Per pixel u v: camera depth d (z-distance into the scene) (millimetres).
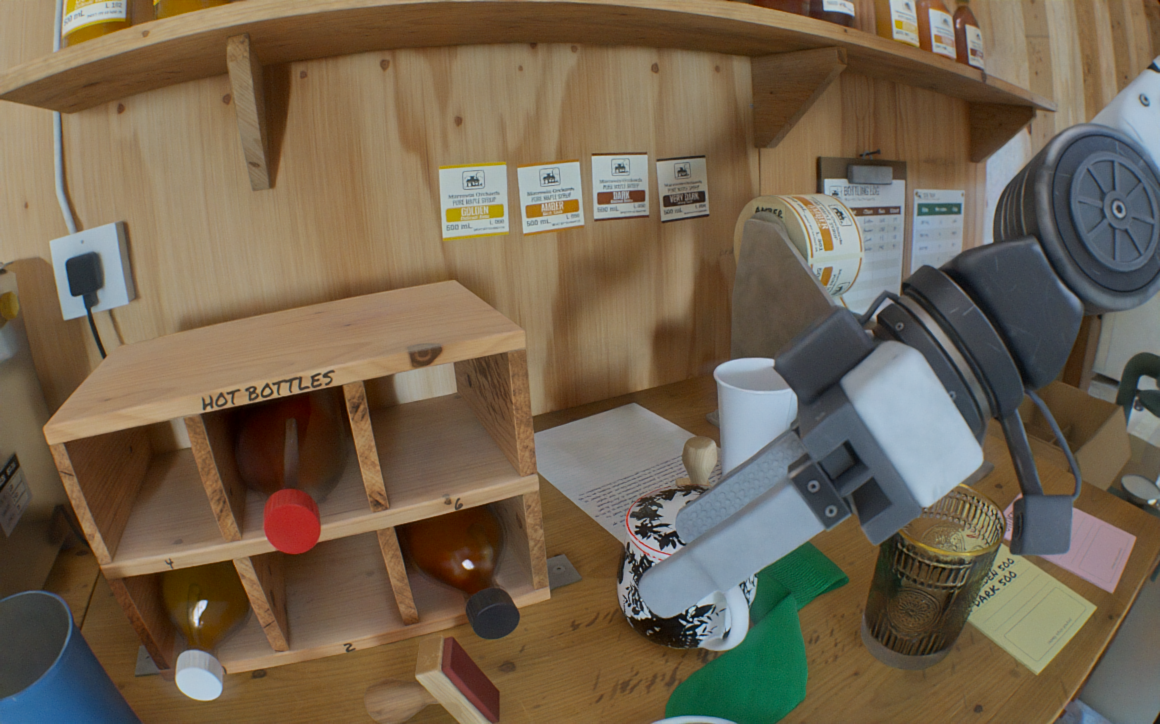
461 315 400
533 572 418
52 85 304
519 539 431
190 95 480
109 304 476
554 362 740
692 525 281
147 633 306
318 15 369
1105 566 340
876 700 299
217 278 549
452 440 447
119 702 236
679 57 686
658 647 376
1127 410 726
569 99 650
